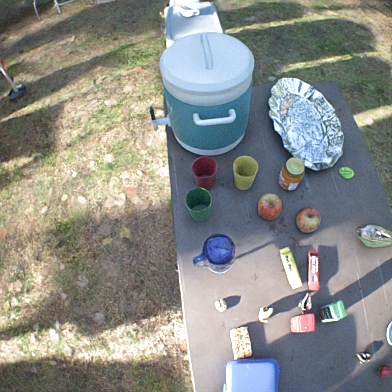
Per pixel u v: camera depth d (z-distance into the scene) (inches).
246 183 36.87
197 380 29.17
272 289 33.43
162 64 31.35
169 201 75.76
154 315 64.00
